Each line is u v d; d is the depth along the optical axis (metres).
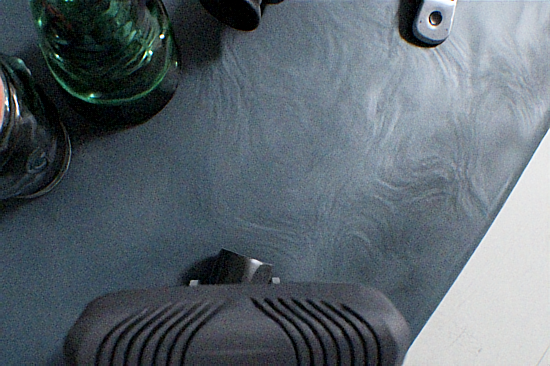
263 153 0.294
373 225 0.310
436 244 0.318
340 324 0.105
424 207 0.313
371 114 0.299
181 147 0.287
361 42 0.291
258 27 0.282
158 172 0.288
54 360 0.297
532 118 0.313
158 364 0.106
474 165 0.313
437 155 0.308
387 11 0.290
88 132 0.279
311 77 0.291
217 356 0.105
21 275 0.286
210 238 0.298
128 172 0.285
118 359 0.104
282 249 0.305
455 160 0.311
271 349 0.105
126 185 0.286
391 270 0.317
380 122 0.300
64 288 0.291
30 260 0.286
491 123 0.310
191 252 0.297
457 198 0.315
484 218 0.321
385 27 0.291
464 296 1.126
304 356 0.107
